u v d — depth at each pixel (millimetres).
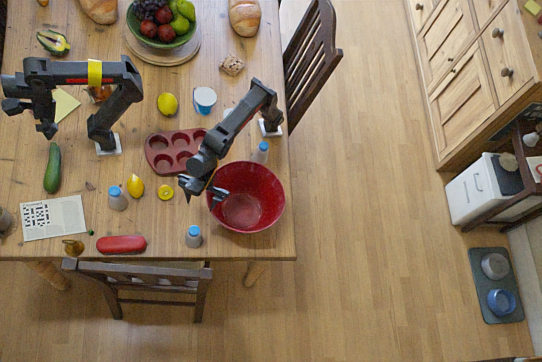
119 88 1342
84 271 1299
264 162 1746
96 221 1521
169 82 1777
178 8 1689
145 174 1622
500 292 2721
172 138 1672
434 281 2657
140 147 1653
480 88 2519
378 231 2675
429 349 2501
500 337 2643
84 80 1242
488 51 2436
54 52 1647
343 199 2688
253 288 2359
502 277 2750
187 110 1755
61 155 1567
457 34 2739
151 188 1610
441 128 2883
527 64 2154
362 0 3307
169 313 2209
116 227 1532
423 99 3112
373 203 2733
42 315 2062
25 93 1238
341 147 2813
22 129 1563
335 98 2932
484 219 2605
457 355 2532
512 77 2253
